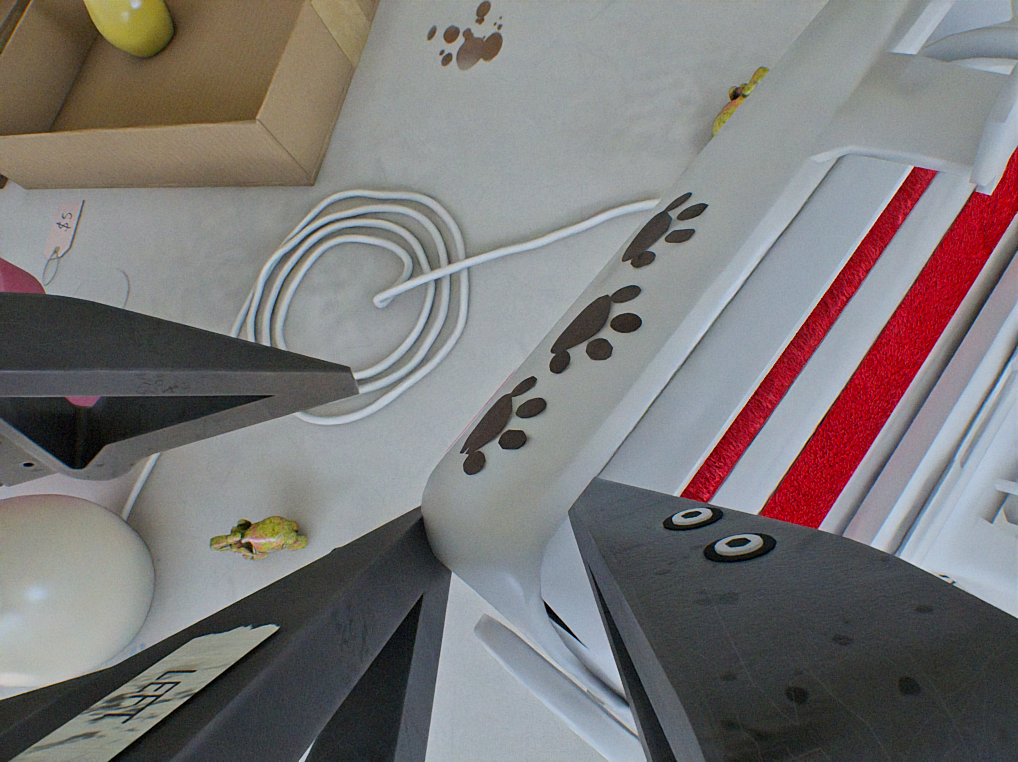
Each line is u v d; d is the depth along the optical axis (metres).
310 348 0.489
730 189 0.101
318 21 0.528
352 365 0.472
